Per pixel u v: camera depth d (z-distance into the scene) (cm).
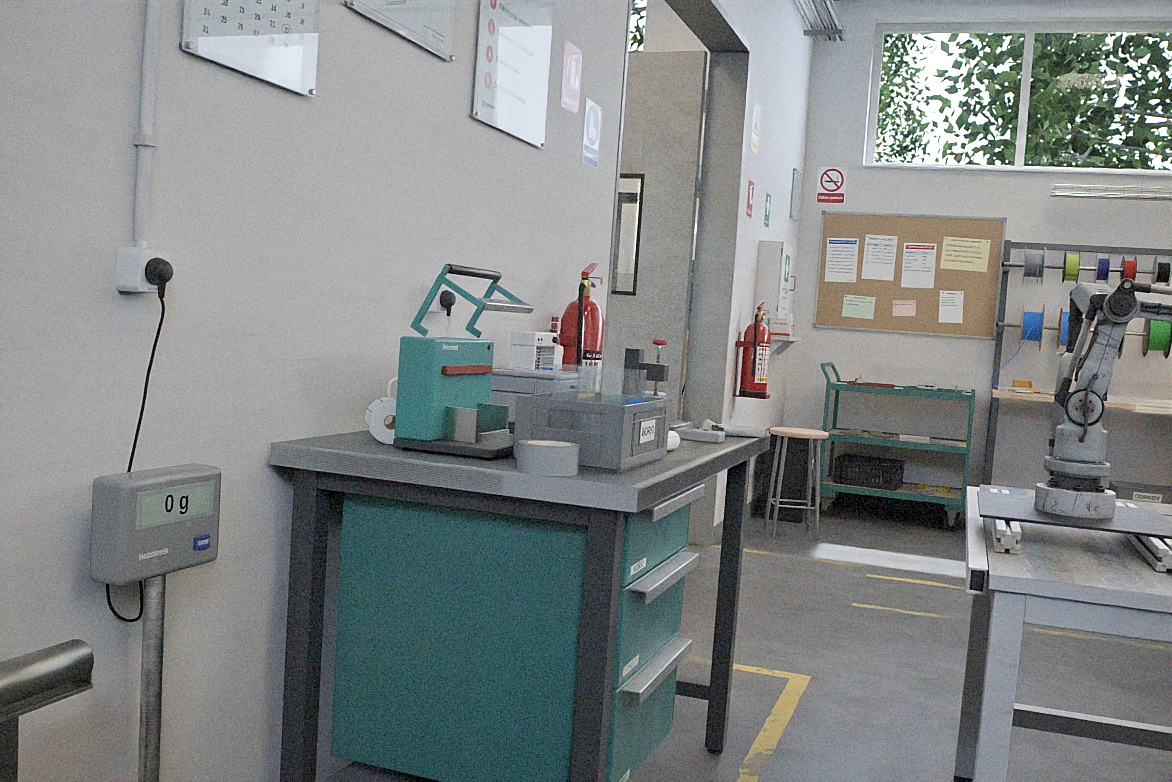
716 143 559.1
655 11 775.4
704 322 564.7
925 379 722.6
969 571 172.9
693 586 476.1
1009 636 166.9
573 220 338.0
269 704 207.3
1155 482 677.4
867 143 739.6
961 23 716.0
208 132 176.8
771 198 643.2
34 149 144.3
